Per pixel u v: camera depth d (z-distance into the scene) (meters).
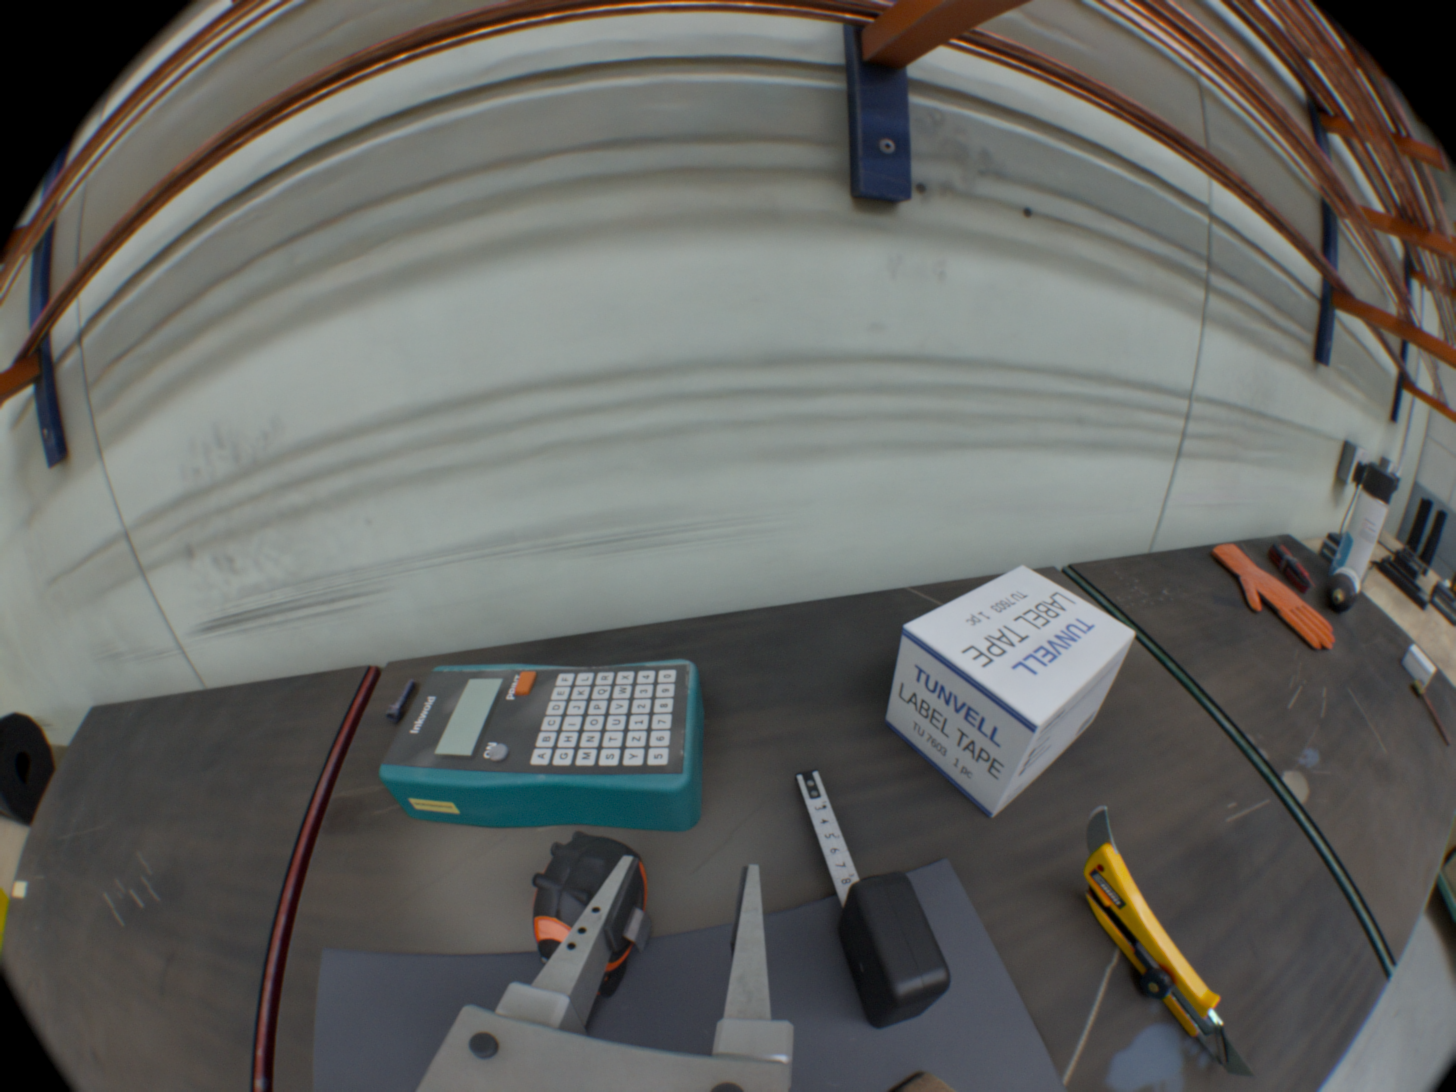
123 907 0.132
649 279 0.295
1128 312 0.356
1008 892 0.233
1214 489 0.514
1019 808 0.276
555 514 0.379
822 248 0.302
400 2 0.099
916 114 0.242
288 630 0.368
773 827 0.281
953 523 0.460
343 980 0.173
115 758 0.249
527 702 0.299
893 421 0.391
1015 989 0.184
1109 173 0.270
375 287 0.244
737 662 0.400
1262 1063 0.095
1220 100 0.184
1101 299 0.347
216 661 0.358
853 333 0.343
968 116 0.243
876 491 0.425
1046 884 0.232
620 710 0.294
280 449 0.282
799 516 0.425
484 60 0.165
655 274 0.294
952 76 0.220
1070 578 0.504
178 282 0.160
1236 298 0.350
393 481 0.329
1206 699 0.333
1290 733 0.278
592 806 0.264
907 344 0.354
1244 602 0.440
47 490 0.153
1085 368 0.387
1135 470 0.467
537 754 0.266
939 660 0.275
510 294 0.279
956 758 0.286
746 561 0.439
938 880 0.242
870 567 0.469
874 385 0.370
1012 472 0.439
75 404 0.142
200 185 0.119
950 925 0.219
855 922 0.187
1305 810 0.217
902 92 0.218
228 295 0.194
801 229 0.292
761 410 0.367
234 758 0.292
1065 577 0.489
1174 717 0.318
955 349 0.362
